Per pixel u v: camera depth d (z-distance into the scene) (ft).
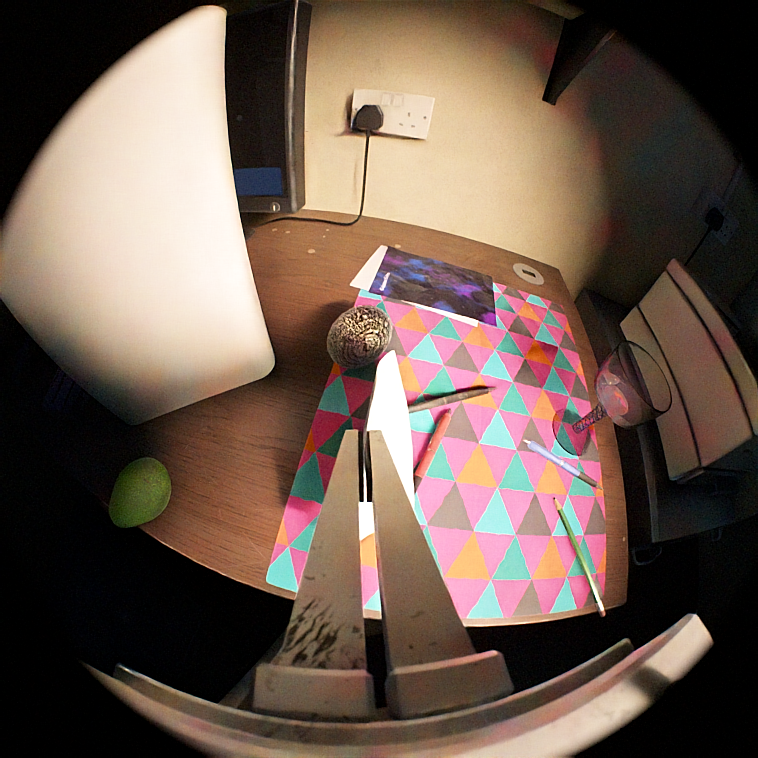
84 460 0.680
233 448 0.860
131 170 0.273
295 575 0.669
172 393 0.808
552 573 0.726
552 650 2.017
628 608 2.219
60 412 0.653
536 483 0.919
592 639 2.026
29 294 0.252
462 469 0.926
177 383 0.787
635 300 1.893
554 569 0.734
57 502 1.486
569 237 1.685
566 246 1.753
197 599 1.126
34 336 0.320
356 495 0.277
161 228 0.409
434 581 0.185
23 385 0.722
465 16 0.598
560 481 0.929
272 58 0.541
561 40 0.545
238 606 2.105
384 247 1.655
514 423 1.055
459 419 1.036
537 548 0.779
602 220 1.475
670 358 1.131
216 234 0.504
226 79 0.589
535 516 0.846
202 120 0.290
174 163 0.321
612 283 1.858
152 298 0.519
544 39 0.589
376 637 1.761
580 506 0.874
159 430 0.837
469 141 1.330
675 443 0.995
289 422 0.946
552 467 0.961
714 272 1.271
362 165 1.593
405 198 1.764
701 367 0.882
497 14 0.532
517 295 1.562
